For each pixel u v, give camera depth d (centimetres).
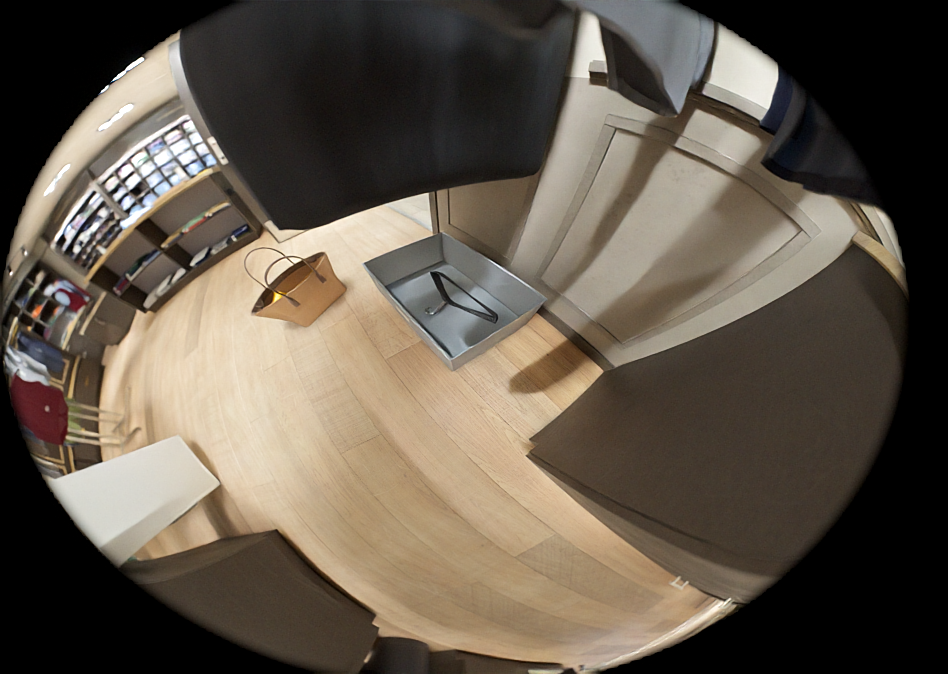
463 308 82.5
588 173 30.8
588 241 45.3
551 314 78.0
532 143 27.3
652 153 17.6
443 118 16.8
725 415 11.9
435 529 38.8
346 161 17.5
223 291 99.5
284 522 32.7
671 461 13.6
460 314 84.8
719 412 13.2
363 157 18.3
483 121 19.3
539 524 38.4
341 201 21.9
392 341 78.6
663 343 42.1
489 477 50.5
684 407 20.2
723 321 24.5
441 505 44.6
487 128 21.0
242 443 49.7
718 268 21.3
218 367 68.2
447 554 32.1
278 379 67.8
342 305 88.9
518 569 26.1
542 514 40.8
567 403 64.0
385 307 87.8
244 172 11.5
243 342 77.0
